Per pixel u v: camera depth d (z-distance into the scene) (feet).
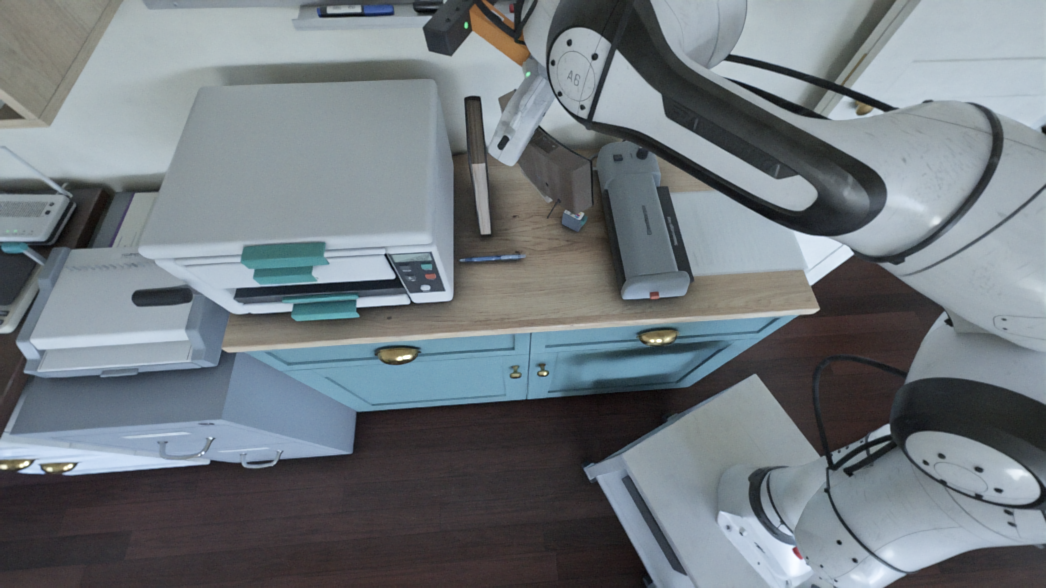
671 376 4.574
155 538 4.442
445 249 2.548
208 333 2.791
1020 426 0.873
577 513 4.624
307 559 4.387
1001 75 2.807
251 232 2.074
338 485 4.698
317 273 2.308
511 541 4.495
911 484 1.429
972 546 1.372
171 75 2.702
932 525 1.400
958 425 0.935
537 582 4.339
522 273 2.938
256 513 4.562
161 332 2.688
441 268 2.410
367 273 2.350
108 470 4.412
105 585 4.255
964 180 0.803
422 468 4.792
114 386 2.800
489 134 3.343
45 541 4.410
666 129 0.950
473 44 2.673
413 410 5.073
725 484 2.807
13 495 4.591
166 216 2.105
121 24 2.406
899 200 0.837
